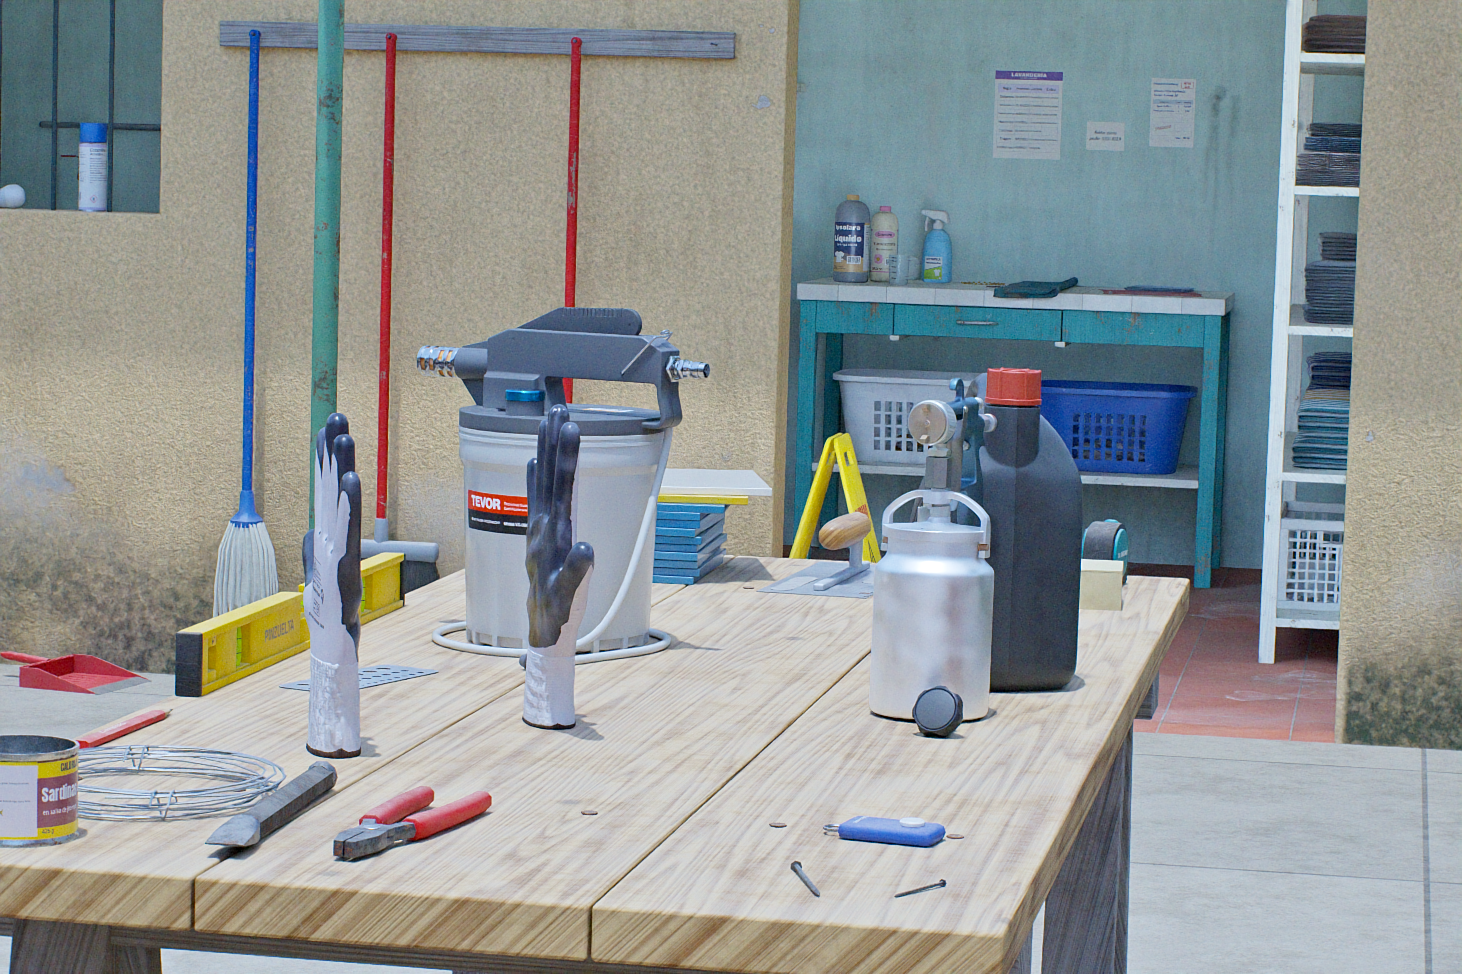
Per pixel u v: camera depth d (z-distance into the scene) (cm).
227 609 845.0
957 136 1140.8
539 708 275.5
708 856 228.3
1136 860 663.2
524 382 319.4
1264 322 1127.6
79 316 848.7
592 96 820.4
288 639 308.8
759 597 358.0
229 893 217.2
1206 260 1129.3
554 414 274.2
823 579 367.6
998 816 244.8
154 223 843.1
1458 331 788.2
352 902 215.7
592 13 818.7
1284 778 754.8
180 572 849.6
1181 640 963.3
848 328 1094.7
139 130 1192.3
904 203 1145.9
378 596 335.7
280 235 837.5
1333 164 935.6
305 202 835.6
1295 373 1055.0
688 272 819.8
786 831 237.3
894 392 1104.2
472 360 323.1
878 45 1143.0
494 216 827.3
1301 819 708.7
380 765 258.1
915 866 227.1
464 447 317.2
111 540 852.2
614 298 823.7
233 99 836.7
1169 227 1130.6
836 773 259.7
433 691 292.1
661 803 246.0
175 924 218.0
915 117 1142.8
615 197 821.5
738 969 211.6
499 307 829.0
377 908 215.5
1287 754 785.1
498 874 220.9
